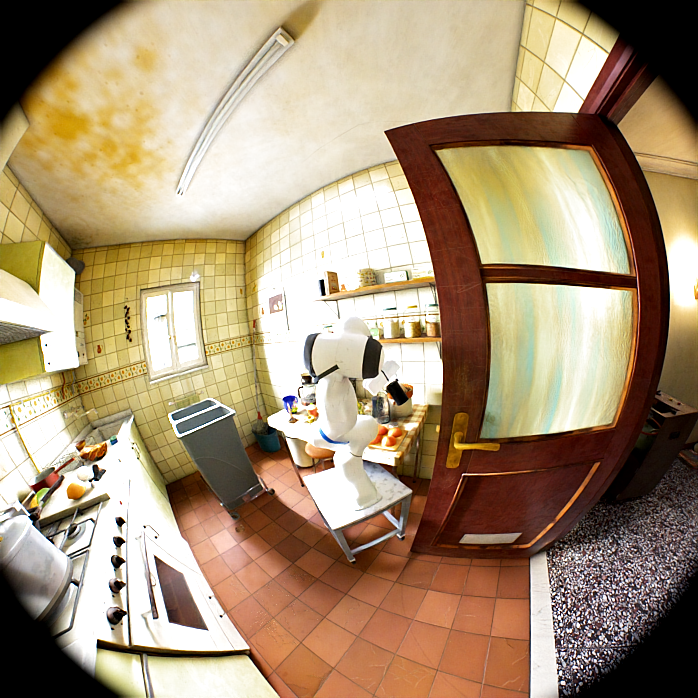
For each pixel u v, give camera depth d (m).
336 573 0.513
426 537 0.541
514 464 0.330
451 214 0.335
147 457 0.779
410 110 0.357
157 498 0.503
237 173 0.762
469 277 0.358
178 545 0.293
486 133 0.153
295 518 1.017
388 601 0.274
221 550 0.507
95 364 0.490
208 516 0.793
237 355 2.071
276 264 1.750
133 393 0.879
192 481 1.160
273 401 2.211
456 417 0.428
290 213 1.543
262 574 0.422
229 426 1.074
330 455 1.269
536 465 0.280
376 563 0.576
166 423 1.179
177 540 0.327
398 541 0.736
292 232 1.569
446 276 0.389
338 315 1.467
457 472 0.443
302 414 1.326
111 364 0.667
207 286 1.683
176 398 1.346
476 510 0.411
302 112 0.373
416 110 0.347
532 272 0.260
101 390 0.528
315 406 1.268
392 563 0.556
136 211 0.439
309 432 0.662
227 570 0.359
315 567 0.556
